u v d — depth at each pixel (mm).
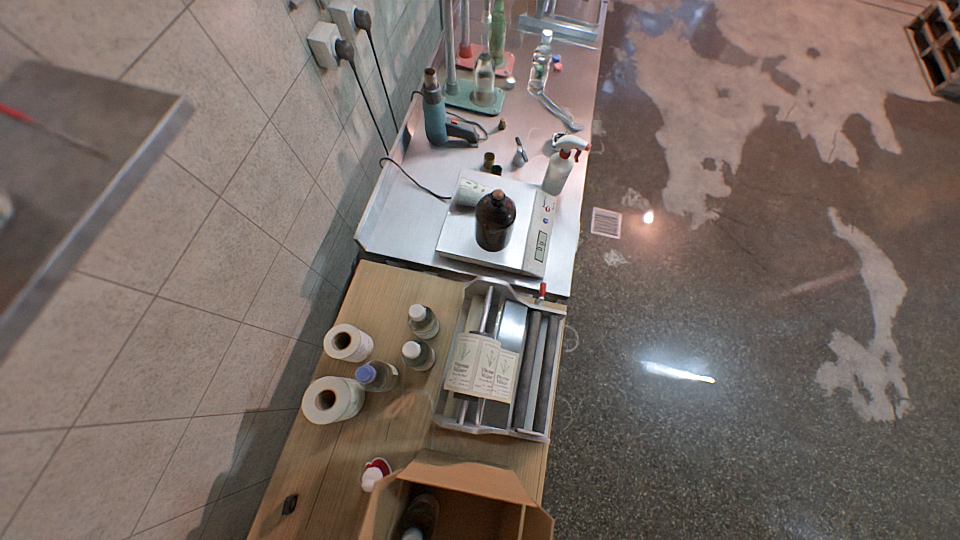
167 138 322
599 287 1899
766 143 2478
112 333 454
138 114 314
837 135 2592
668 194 2202
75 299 405
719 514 1532
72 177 284
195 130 505
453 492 728
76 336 415
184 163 500
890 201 2385
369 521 447
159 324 516
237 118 572
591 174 2199
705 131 2460
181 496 633
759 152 2435
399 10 1073
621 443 1602
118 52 394
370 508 443
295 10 646
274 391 856
